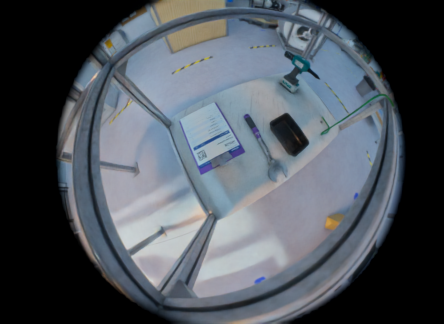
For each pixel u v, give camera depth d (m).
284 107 0.539
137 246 0.346
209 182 0.469
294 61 0.380
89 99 0.065
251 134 0.508
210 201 0.453
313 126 0.517
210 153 0.489
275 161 0.482
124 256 0.052
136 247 0.335
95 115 0.082
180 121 0.525
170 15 0.451
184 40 0.911
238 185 0.465
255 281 0.512
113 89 0.808
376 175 0.058
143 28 1.119
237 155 0.486
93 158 0.071
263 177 0.469
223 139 0.500
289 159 0.483
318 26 0.183
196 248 0.189
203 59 0.939
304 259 0.058
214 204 0.450
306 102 0.550
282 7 0.714
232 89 0.565
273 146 0.496
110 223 0.062
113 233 0.058
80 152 0.050
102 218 0.055
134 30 0.980
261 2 0.728
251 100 0.548
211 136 0.504
